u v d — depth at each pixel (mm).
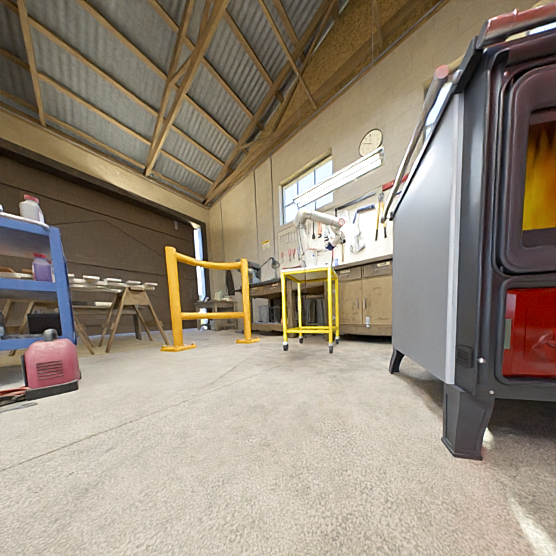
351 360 1136
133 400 654
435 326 453
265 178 3343
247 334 2055
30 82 2422
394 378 803
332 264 2474
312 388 718
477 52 301
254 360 1205
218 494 297
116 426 496
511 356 323
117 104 2790
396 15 1832
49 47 2212
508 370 326
